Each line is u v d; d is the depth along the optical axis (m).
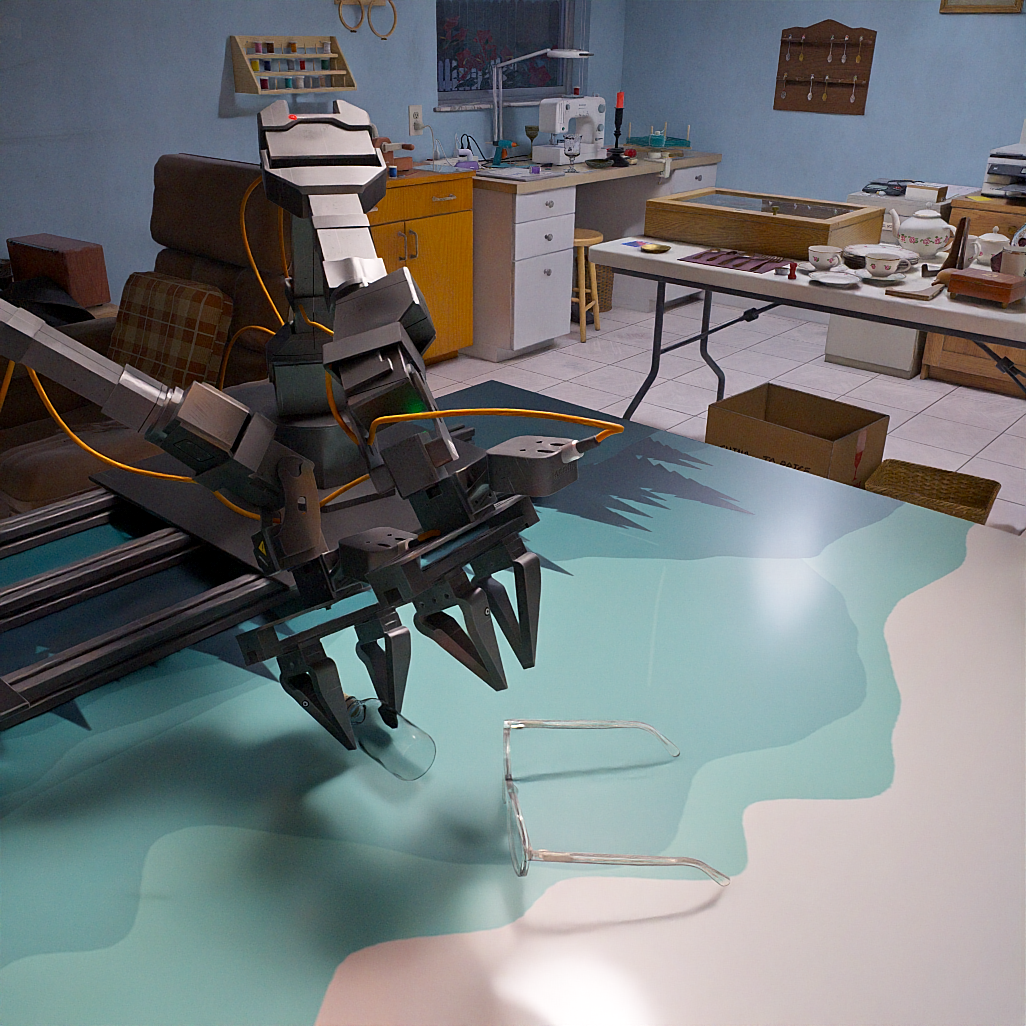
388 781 0.770
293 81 3.927
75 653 0.866
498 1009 0.593
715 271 2.768
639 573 1.069
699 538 1.145
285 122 0.878
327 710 0.764
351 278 0.756
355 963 0.620
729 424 3.175
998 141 4.375
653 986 0.609
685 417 3.864
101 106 3.397
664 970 0.619
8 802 0.743
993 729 0.839
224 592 0.966
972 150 4.452
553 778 0.776
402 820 0.732
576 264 5.222
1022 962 0.629
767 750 0.810
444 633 0.684
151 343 2.316
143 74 3.473
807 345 4.774
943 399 4.099
